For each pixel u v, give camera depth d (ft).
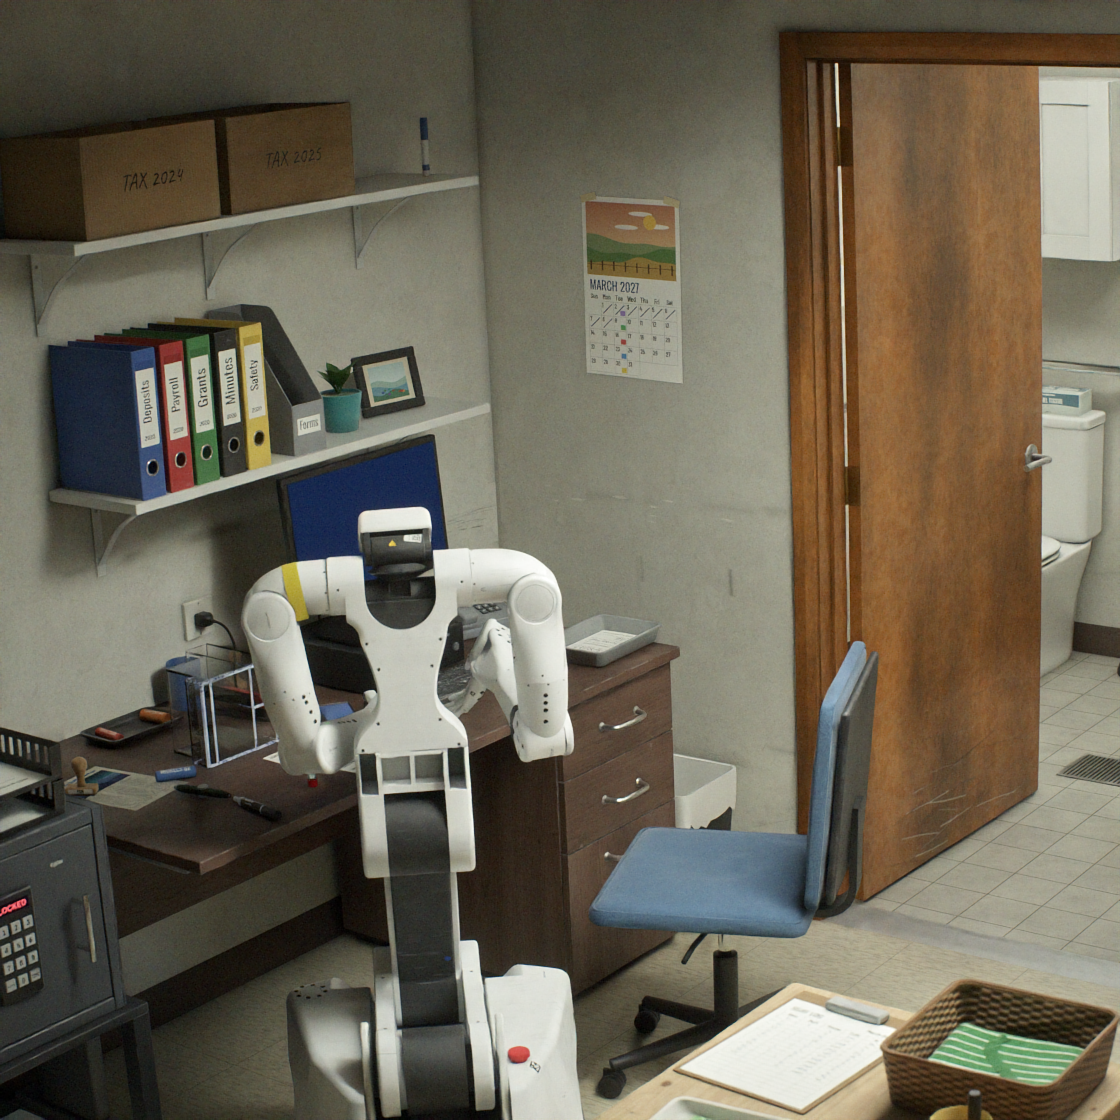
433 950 13.908
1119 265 23.073
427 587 13.169
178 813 14.177
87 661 15.741
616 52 17.316
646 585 18.354
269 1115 15.290
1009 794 19.994
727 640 17.988
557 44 17.635
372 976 17.407
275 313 16.788
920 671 18.464
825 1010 11.119
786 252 16.759
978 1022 10.691
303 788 14.528
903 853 18.659
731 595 17.863
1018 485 19.358
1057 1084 9.653
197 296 16.143
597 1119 10.200
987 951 17.269
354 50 17.080
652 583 18.312
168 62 15.619
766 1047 10.771
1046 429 23.377
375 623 13.093
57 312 15.138
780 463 17.295
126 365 14.618
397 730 13.182
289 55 16.545
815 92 16.460
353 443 16.321
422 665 13.146
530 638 13.182
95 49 15.080
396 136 17.579
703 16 16.763
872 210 17.027
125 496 14.919
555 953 16.718
